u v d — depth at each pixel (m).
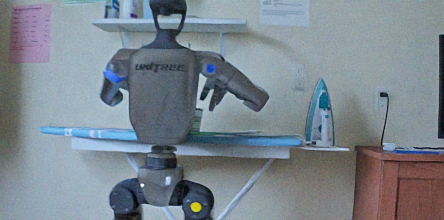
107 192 1.928
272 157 1.533
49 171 1.954
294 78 1.847
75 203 1.942
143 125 1.303
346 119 1.832
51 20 1.953
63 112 1.947
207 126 1.886
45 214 1.956
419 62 1.801
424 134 1.799
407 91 1.807
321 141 1.566
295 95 1.852
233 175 1.876
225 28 1.785
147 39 1.910
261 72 1.865
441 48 1.638
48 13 1.954
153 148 1.371
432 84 1.795
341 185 1.834
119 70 1.353
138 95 1.300
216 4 1.883
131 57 1.316
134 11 1.794
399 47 1.809
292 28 1.853
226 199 1.879
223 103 1.880
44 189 1.956
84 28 1.937
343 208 1.833
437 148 1.672
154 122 1.298
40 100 1.957
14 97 1.970
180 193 1.323
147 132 1.303
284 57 1.856
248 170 1.870
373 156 1.518
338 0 1.834
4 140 1.976
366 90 1.824
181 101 1.288
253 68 1.868
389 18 1.813
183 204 1.315
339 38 1.834
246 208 1.871
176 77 1.284
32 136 1.961
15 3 1.971
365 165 1.663
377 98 1.814
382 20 1.816
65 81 1.946
